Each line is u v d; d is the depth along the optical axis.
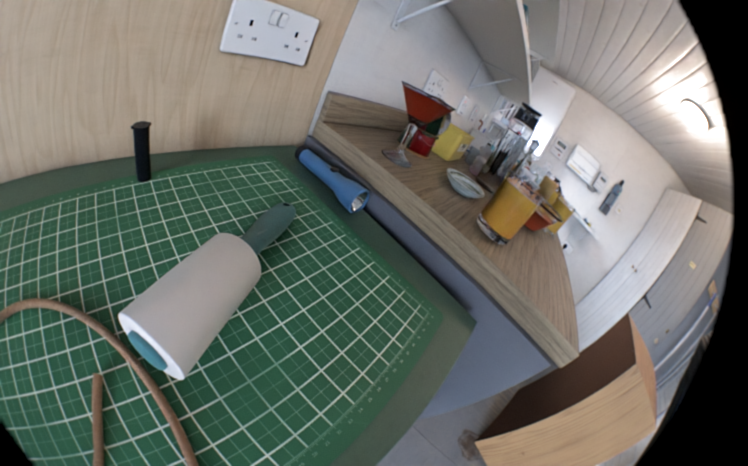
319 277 0.236
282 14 0.270
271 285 0.208
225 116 0.340
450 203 0.374
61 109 0.148
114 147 0.239
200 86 0.281
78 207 0.163
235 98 0.331
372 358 0.181
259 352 0.155
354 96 0.491
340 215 0.340
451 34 0.535
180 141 0.313
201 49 0.246
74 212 0.156
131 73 0.201
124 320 0.086
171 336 0.090
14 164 0.110
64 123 0.161
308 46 0.336
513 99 1.061
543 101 1.499
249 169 0.342
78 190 0.176
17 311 0.053
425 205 0.336
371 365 0.176
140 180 0.231
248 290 0.161
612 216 1.276
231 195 0.283
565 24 0.725
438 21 0.471
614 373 0.283
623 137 1.069
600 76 0.878
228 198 0.277
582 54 0.856
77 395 0.056
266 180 0.336
